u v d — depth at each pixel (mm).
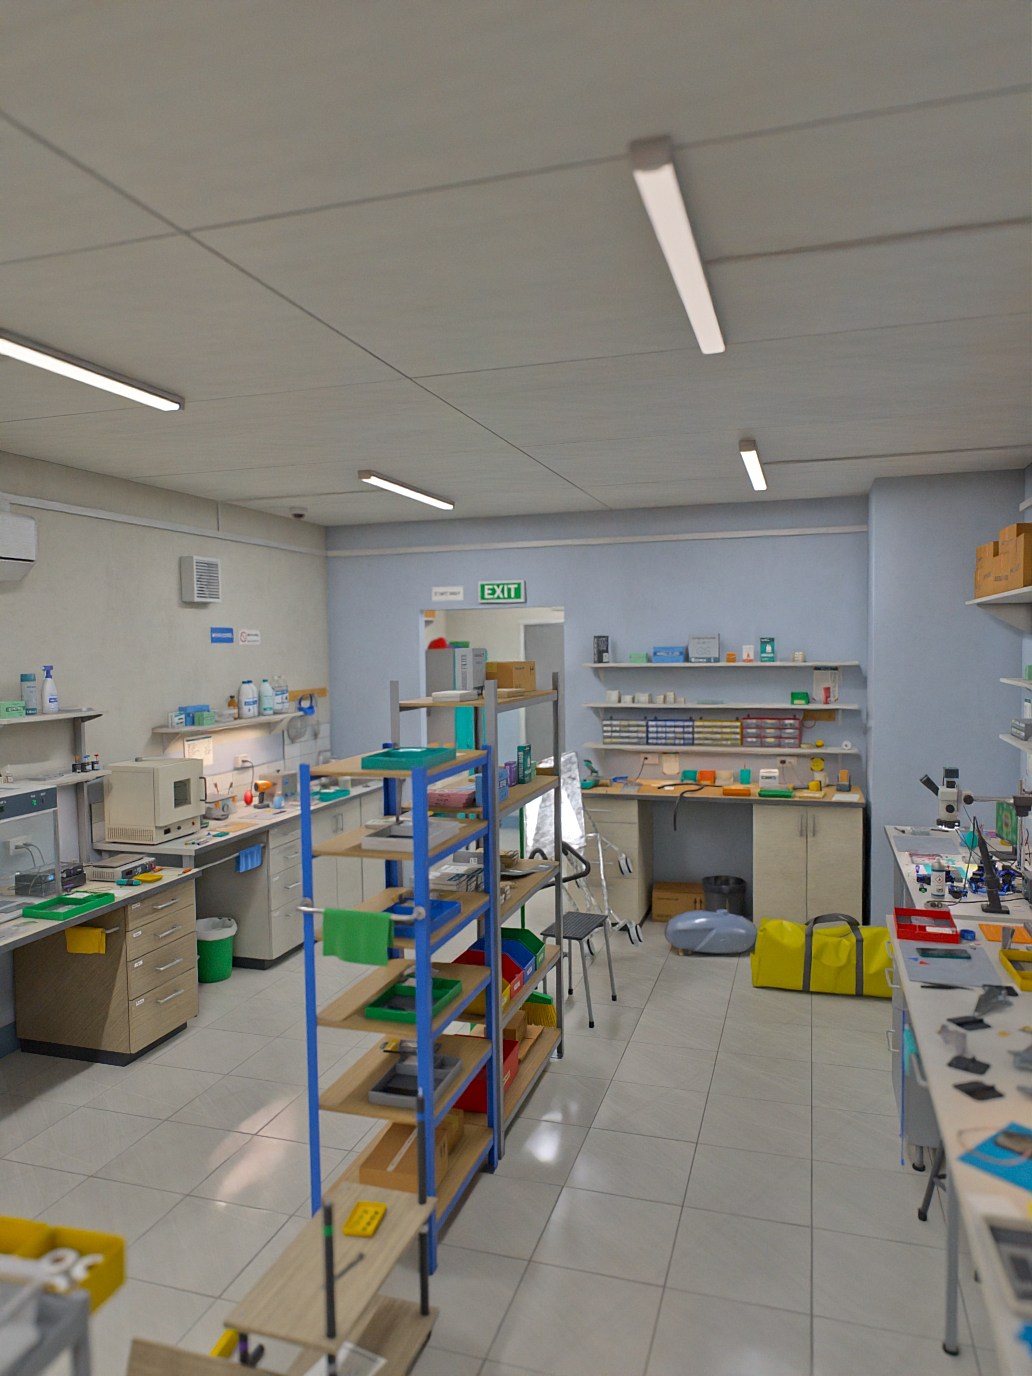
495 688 3278
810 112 1610
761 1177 3230
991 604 4957
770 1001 4797
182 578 5461
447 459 4594
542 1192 3160
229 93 1532
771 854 5628
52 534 4538
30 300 2425
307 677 6839
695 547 6266
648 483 5381
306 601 6822
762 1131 3532
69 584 4643
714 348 2757
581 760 6588
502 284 2364
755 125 1649
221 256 2172
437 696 3386
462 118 1614
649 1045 4296
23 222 1981
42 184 1820
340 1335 2021
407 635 6932
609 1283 2707
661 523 6324
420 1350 2461
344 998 3005
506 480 5210
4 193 1854
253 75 1484
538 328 2699
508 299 2468
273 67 1464
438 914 2960
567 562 6535
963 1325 2523
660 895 6165
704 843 6362
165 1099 3849
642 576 6383
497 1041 3336
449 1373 2382
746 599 6186
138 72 1472
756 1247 2858
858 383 3328
